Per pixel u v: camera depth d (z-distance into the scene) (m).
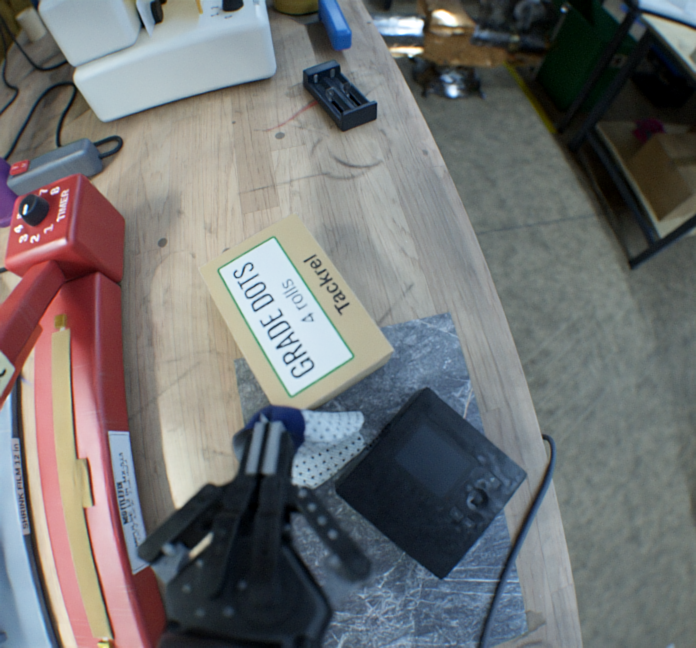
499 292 1.319
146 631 0.209
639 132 1.348
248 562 0.151
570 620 0.250
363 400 0.317
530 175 1.497
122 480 0.259
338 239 0.366
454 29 1.311
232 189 0.385
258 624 0.127
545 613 0.254
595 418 1.172
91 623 0.200
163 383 0.319
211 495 0.179
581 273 1.351
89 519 0.232
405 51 1.440
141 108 0.412
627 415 1.173
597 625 0.923
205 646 0.101
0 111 0.448
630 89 1.780
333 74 0.425
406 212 0.377
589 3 1.350
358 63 0.456
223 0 0.340
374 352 0.279
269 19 0.498
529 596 0.261
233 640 0.119
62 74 0.475
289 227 0.313
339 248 0.363
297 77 0.445
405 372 0.325
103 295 0.299
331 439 0.243
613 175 1.338
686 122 1.731
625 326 1.283
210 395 0.317
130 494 0.264
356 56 0.462
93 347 0.276
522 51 1.440
